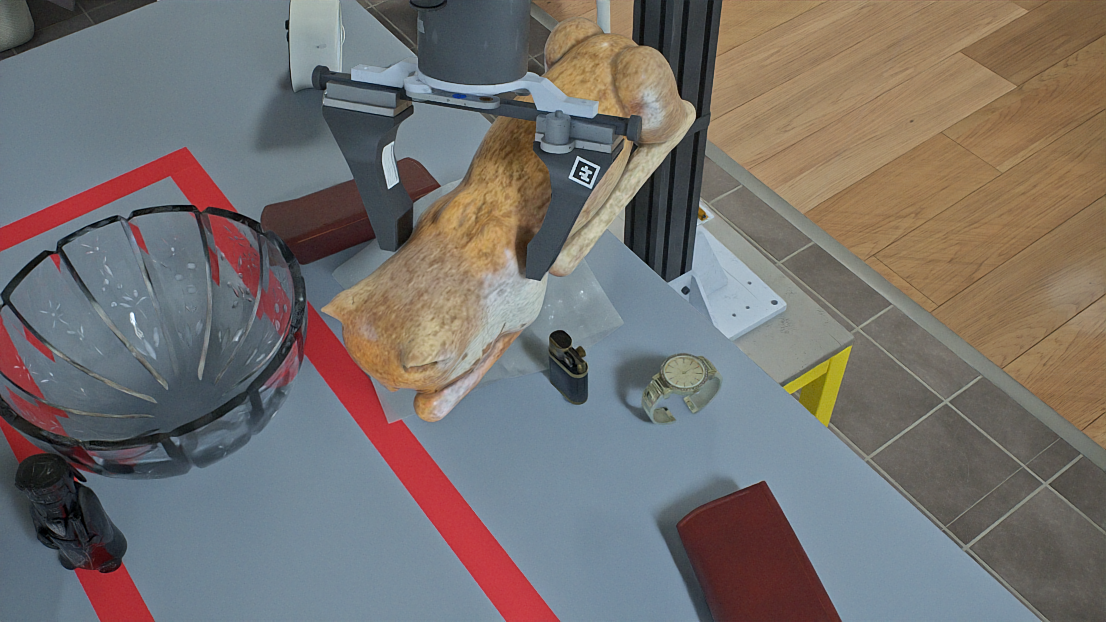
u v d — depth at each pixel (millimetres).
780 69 2461
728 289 1402
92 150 1193
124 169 1172
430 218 617
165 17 1349
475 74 535
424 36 539
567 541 873
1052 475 1770
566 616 833
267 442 942
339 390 975
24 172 1172
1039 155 2256
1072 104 2355
